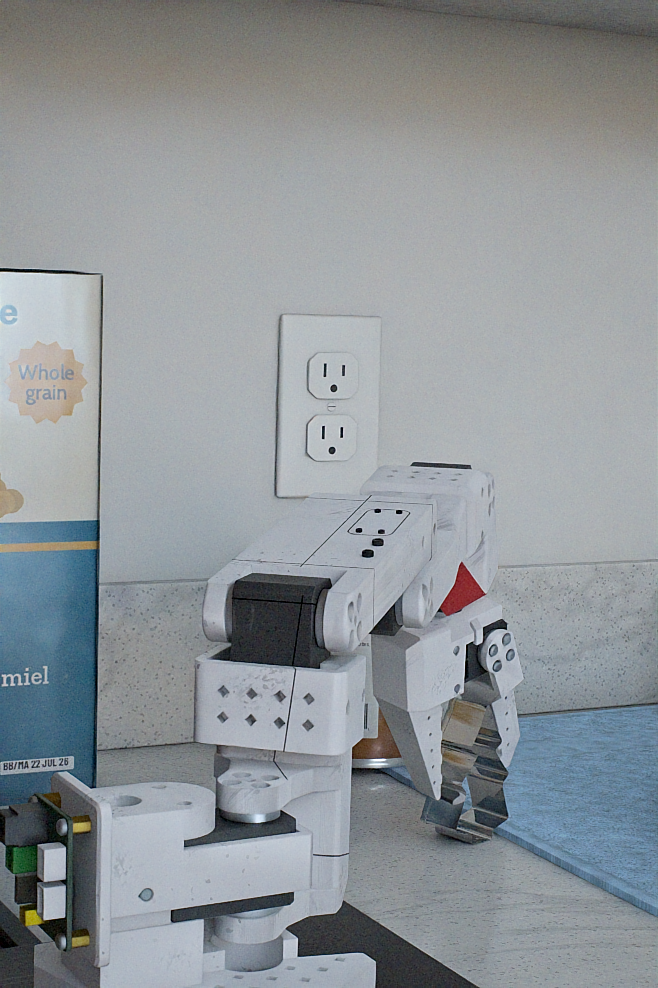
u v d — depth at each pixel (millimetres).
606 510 1203
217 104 1052
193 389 1065
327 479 1103
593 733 1108
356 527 667
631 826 908
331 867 599
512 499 1170
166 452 1062
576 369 1180
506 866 850
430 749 860
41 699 929
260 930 570
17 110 1001
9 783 927
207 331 1065
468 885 820
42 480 916
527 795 961
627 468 1207
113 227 1033
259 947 592
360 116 1093
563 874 840
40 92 1006
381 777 1006
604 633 1192
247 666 586
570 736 1099
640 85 1178
